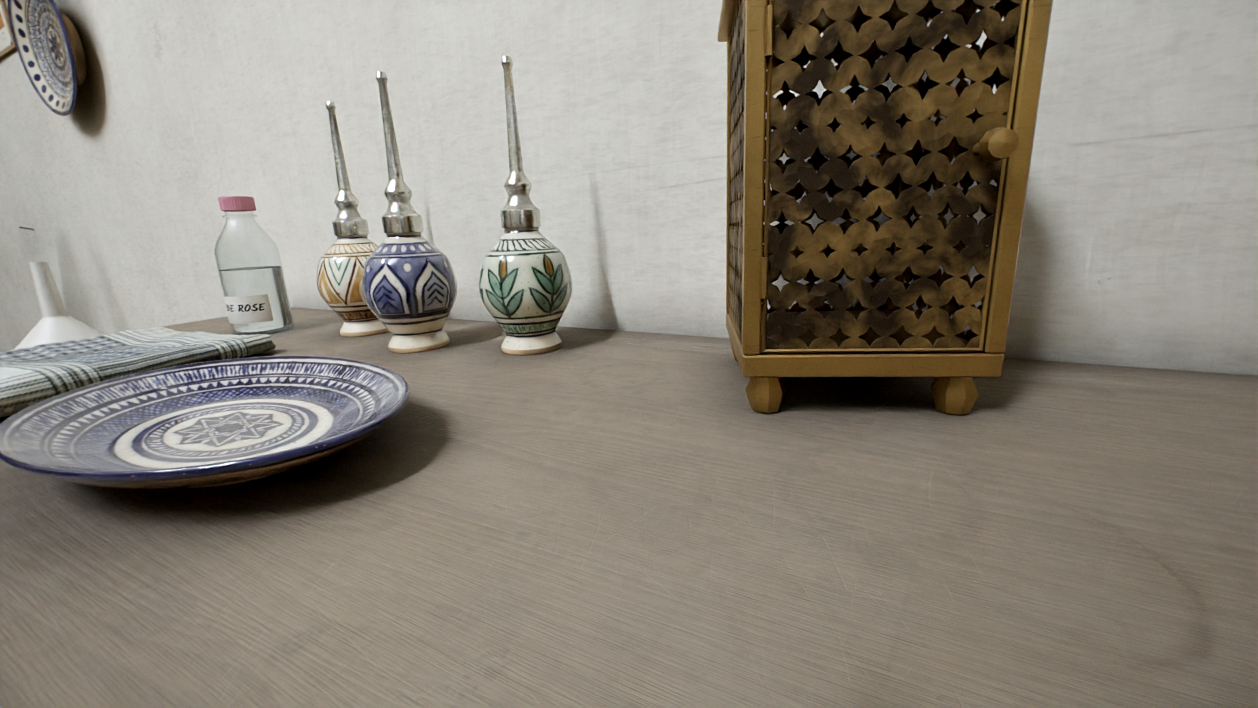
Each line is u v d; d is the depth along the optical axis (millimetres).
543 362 379
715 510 175
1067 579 136
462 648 121
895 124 216
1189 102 281
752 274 237
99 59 872
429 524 174
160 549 166
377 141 593
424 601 137
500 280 378
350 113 604
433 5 511
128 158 904
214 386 297
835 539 156
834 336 279
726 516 171
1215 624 119
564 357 391
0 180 1260
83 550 167
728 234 346
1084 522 160
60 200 1101
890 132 217
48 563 161
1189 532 153
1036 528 158
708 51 395
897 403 267
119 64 843
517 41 474
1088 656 112
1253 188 277
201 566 156
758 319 242
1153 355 312
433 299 416
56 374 317
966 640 118
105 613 138
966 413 247
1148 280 305
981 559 145
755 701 105
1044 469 193
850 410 260
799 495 182
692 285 446
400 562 154
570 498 187
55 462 192
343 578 148
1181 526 156
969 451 210
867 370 241
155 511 190
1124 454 202
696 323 452
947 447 215
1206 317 297
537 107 480
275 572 152
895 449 215
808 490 185
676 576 143
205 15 698
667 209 441
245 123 710
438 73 527
